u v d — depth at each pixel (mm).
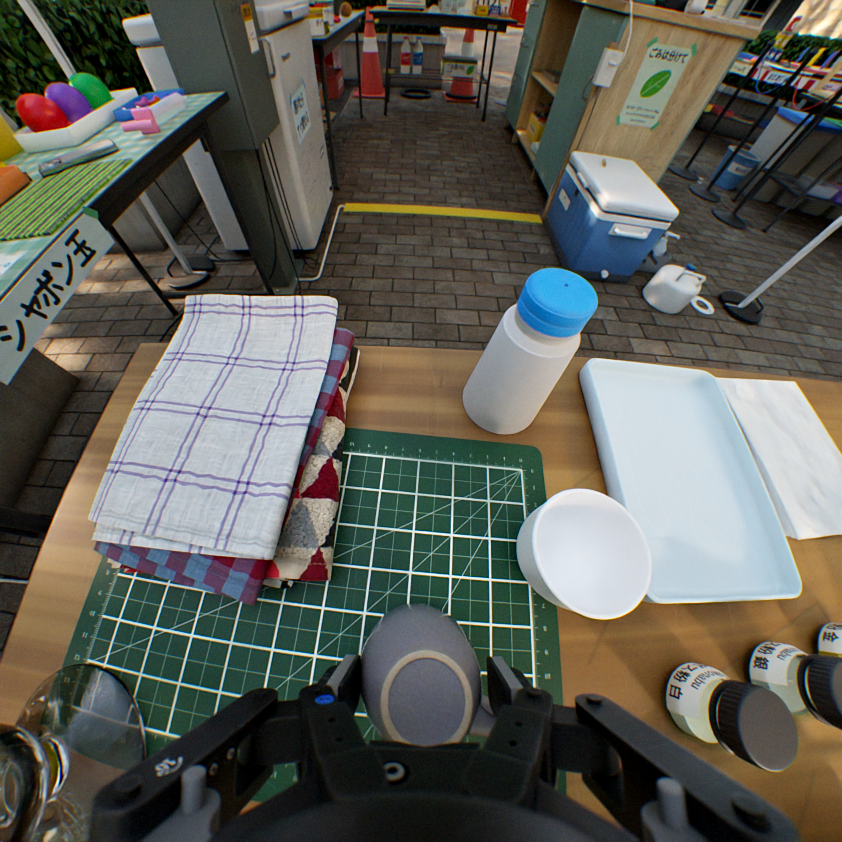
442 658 113
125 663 148
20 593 727
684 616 171
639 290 1420
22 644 149
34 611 157
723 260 1628
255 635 159
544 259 1490
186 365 209
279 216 1147
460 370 251
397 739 100
